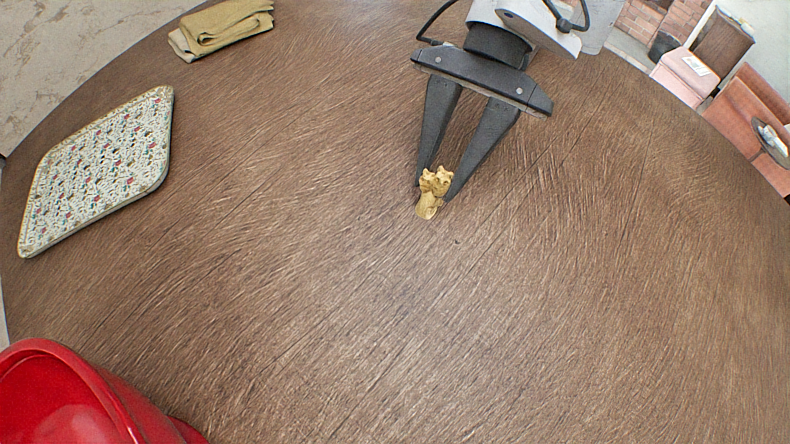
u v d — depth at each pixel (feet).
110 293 0.983
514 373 0.907
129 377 0.839
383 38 1.730
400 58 1.627
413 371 0.915
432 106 0.987
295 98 1.469
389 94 1.478
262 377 0.890
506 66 0.826
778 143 3.025
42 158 1.261
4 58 1.037
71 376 0.526
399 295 1.030
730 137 4.338
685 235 1.138
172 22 2.048
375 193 1.211
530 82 0.807
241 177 1.245
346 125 1.377
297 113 1.417
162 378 0.855
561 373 0.899
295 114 1.415
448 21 1.856
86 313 0.932
